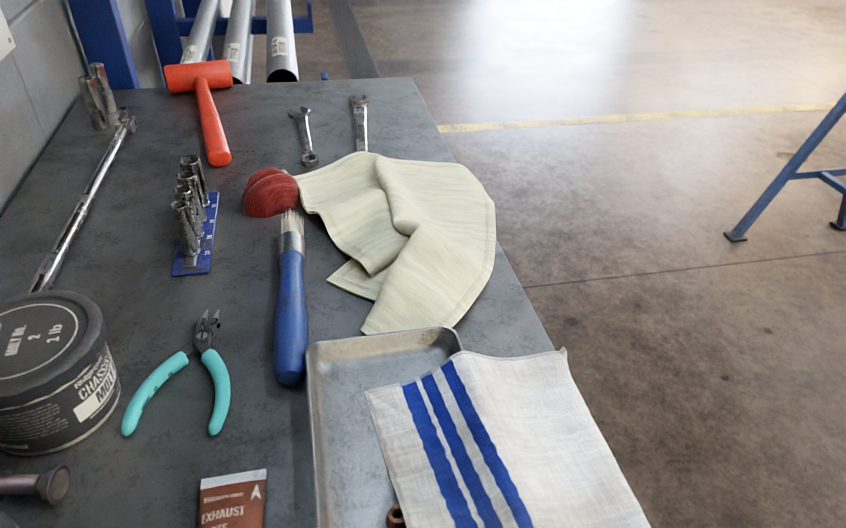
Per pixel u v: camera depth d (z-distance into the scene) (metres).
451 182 0.790
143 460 0.446
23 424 0.415
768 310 1.908
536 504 0.400
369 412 0.478
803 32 4.530
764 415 1.567
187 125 0.913
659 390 1.624
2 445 0.434
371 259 0.608
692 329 1.824
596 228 2.258
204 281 0.616
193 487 0.430
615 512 0.423
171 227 0.692
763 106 3.301
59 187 0.756
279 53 1.179
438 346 0.533
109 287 0.603
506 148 2.777
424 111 0.986
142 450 0.453
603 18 4.662
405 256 0.582
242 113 0.956
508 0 5.021
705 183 2.570
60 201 0.729
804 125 3.108
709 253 2.151
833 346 1.785
